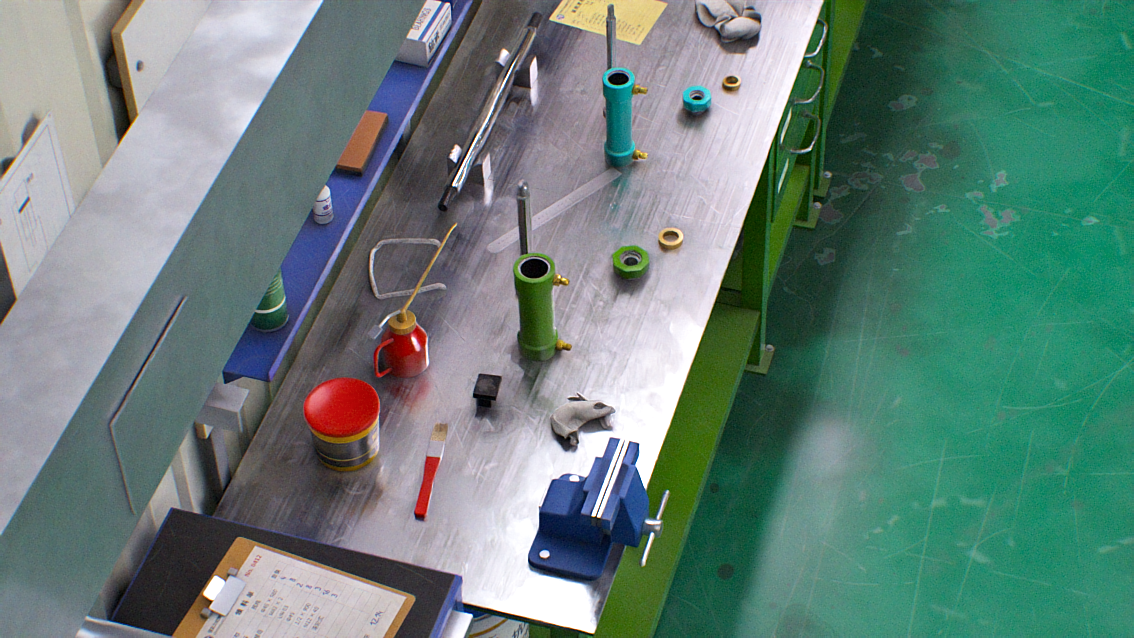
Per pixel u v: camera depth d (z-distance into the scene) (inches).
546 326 158.79
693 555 189.46
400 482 153.49
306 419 151.98
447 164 173.28
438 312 164.48
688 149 175.89
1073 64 231.71
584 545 148.57
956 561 188.22
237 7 87.43
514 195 172.85
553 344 160.30
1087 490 193.04
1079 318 206.99
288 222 88.97
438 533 150.35
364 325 163.79
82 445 74.47
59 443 72.47
